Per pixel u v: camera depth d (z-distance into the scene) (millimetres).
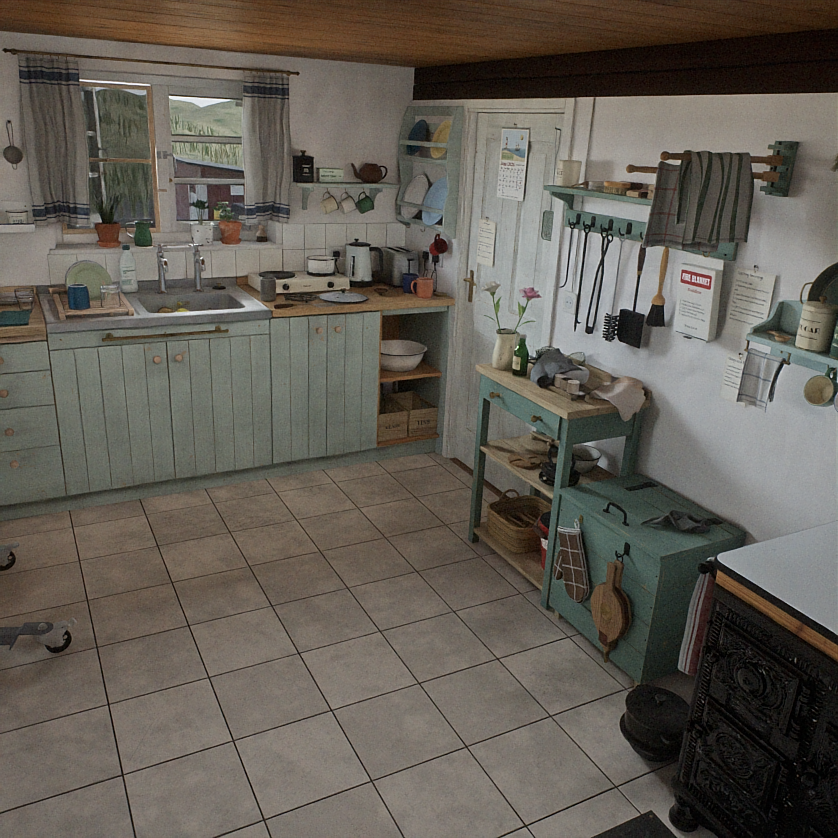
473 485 3302
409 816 2022
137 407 3416
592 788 2137
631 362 2876
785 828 1707
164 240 3919
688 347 2622
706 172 2102
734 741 1790
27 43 3279
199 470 3648
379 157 4158
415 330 4353
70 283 3382
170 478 3594
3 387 3139
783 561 1797
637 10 1934
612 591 2464
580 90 2961
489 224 3656
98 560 3111
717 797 1880
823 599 1653
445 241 3928
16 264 3531
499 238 3611
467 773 2167
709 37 2357
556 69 3074
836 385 2059
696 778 1937
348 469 4046
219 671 2518
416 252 4115
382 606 2902
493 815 2037
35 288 3582
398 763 2189
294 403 3761
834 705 1562
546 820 2030
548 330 3281
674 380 2696
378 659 2612
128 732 2251
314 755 2202
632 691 2285
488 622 2839
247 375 3603
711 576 1936
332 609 2870
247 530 3394
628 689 2528
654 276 2721
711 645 1838
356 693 2451
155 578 3008
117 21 2693
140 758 2162
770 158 2180
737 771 1793
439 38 2728
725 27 2144
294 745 2234
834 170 2042
